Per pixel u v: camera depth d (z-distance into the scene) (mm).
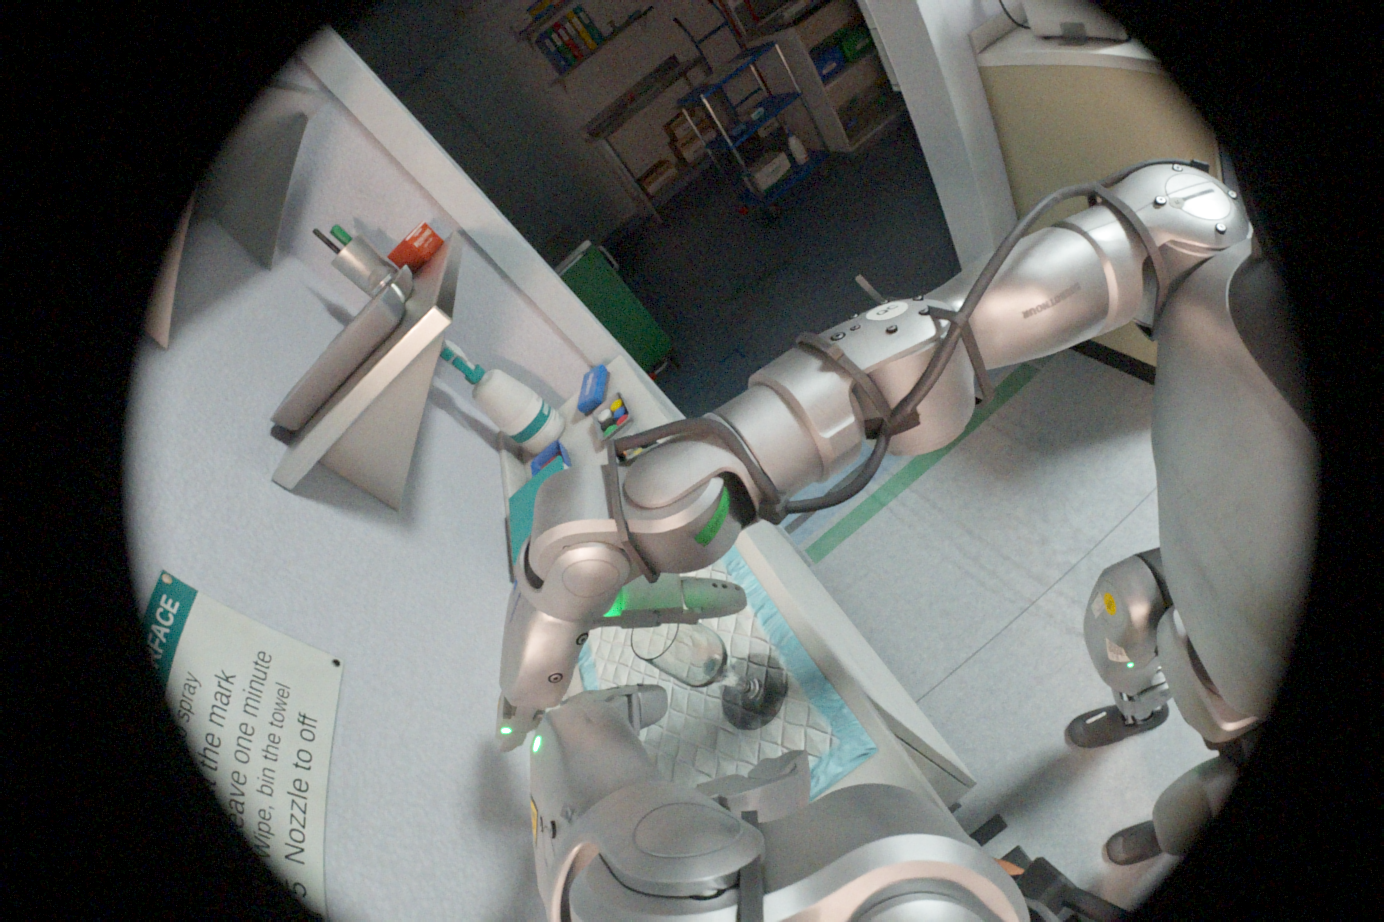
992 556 1318
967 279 268
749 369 2408
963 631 1251
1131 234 240
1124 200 247
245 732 274
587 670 600
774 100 2974
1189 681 398
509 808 422
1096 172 1014
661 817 122
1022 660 1139
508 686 281
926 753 724
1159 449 271
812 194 3158
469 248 896
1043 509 1311
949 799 945
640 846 111
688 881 100
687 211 4253
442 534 640
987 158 1197
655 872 102
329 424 443
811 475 250
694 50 4166
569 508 233
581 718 195
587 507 233
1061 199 241
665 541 230
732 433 230
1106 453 1295
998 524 1357
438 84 3603
